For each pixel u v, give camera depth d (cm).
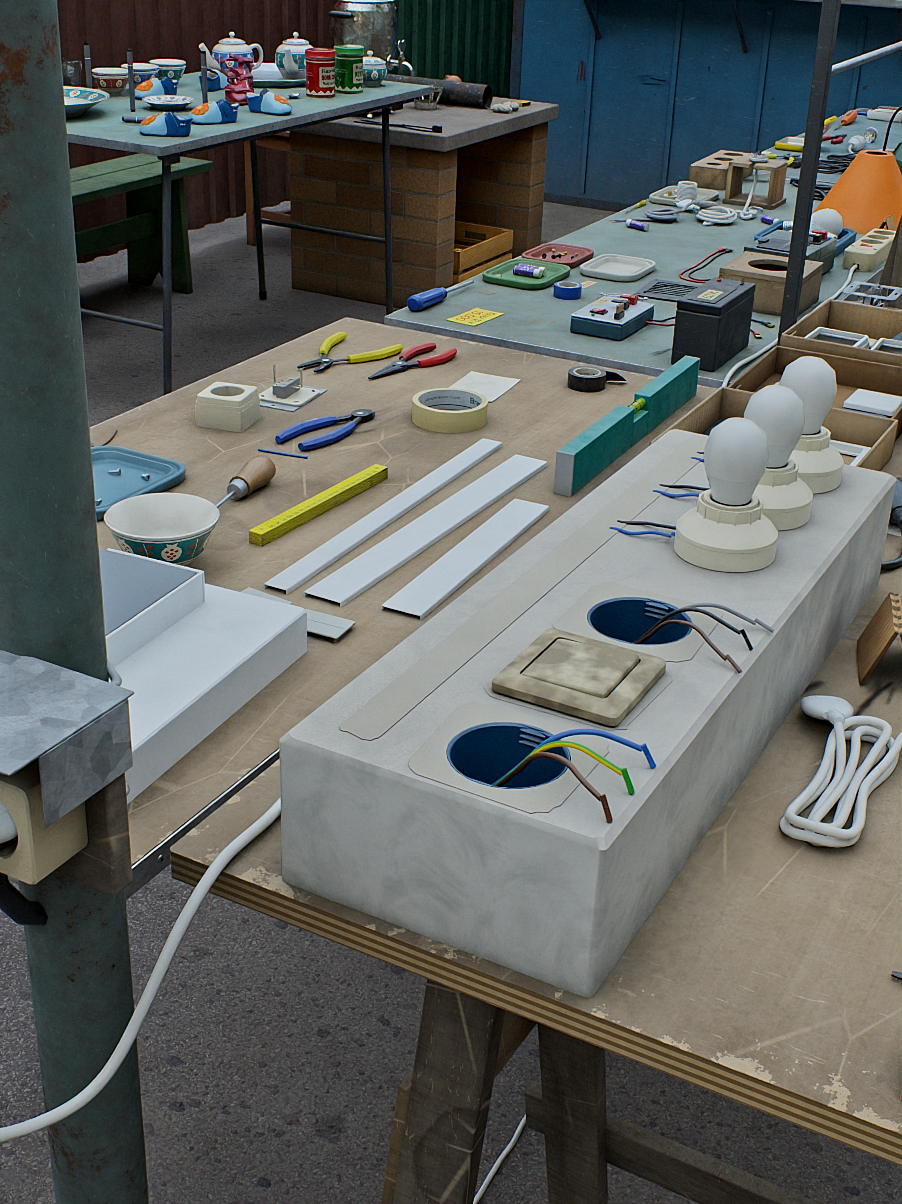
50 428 73.8
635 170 641.1
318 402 185.8
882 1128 73.5
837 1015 80.4
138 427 176.0
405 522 154.0
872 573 124.5
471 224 547.9
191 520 144.0
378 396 188.6
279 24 585.4
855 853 93.5
